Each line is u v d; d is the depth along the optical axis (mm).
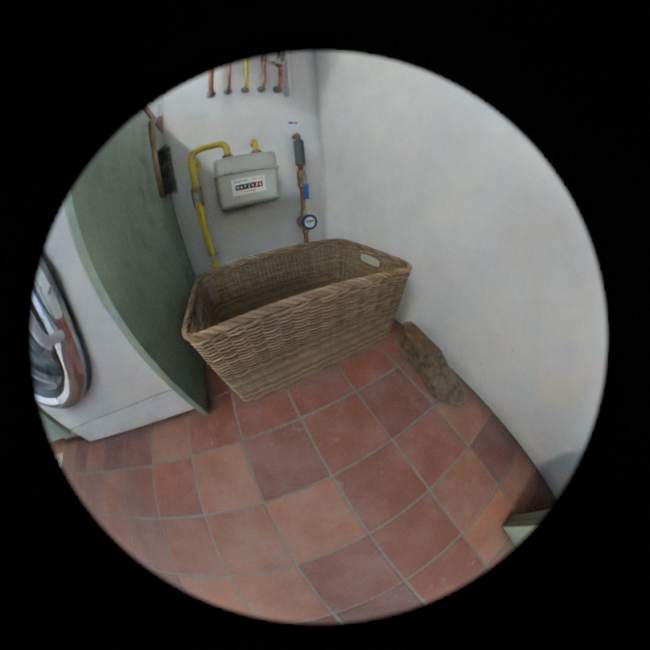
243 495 243
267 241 727
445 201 266
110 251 127
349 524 201
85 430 176
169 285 365
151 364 227
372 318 439
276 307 271
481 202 192
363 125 286
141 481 201
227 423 366
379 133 273
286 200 635
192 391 343
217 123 263
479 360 340
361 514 214
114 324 165
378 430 344
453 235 297
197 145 298
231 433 347
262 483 267
